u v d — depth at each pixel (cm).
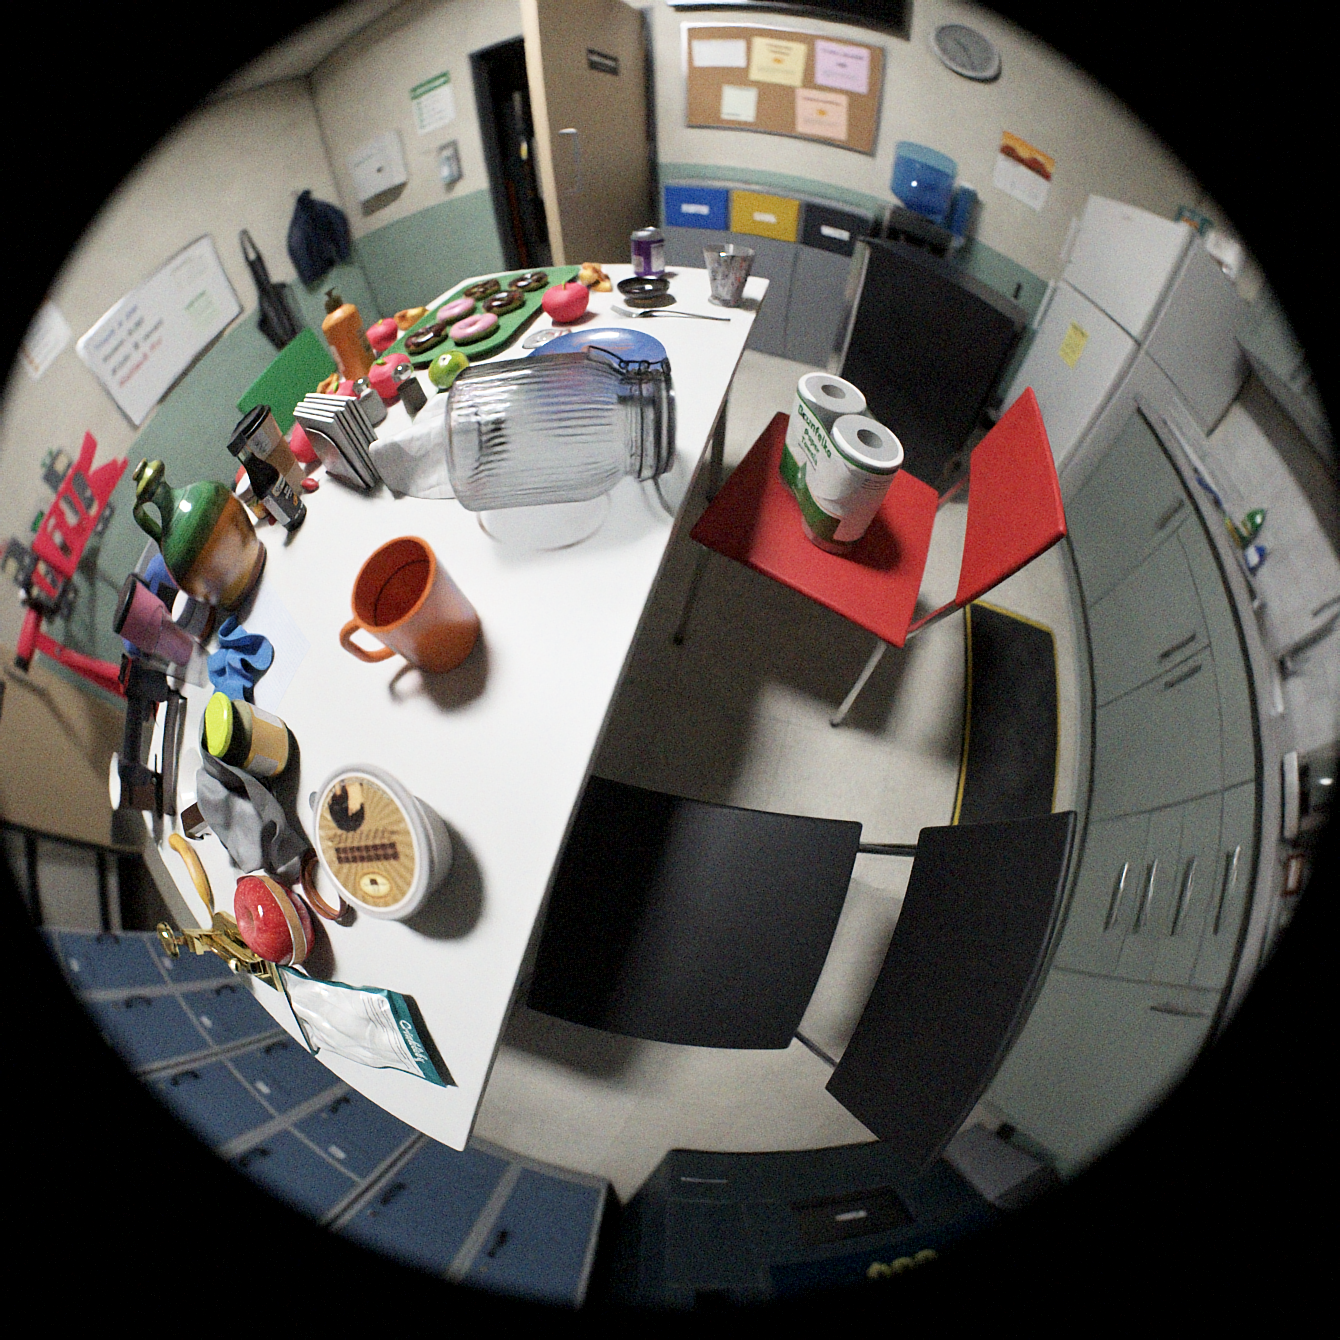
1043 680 103.4
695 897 49.8
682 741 103.7
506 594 36.8
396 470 40.0
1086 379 75.2
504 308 60.5
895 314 90.0
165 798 21.9
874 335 102.5
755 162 97.4
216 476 136.2
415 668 34.0
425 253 166.1
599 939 47.0
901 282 78.8
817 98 49.9
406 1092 13.5
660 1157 40.2
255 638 34.4
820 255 114.8
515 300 60.5
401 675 33.7
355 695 32.9
